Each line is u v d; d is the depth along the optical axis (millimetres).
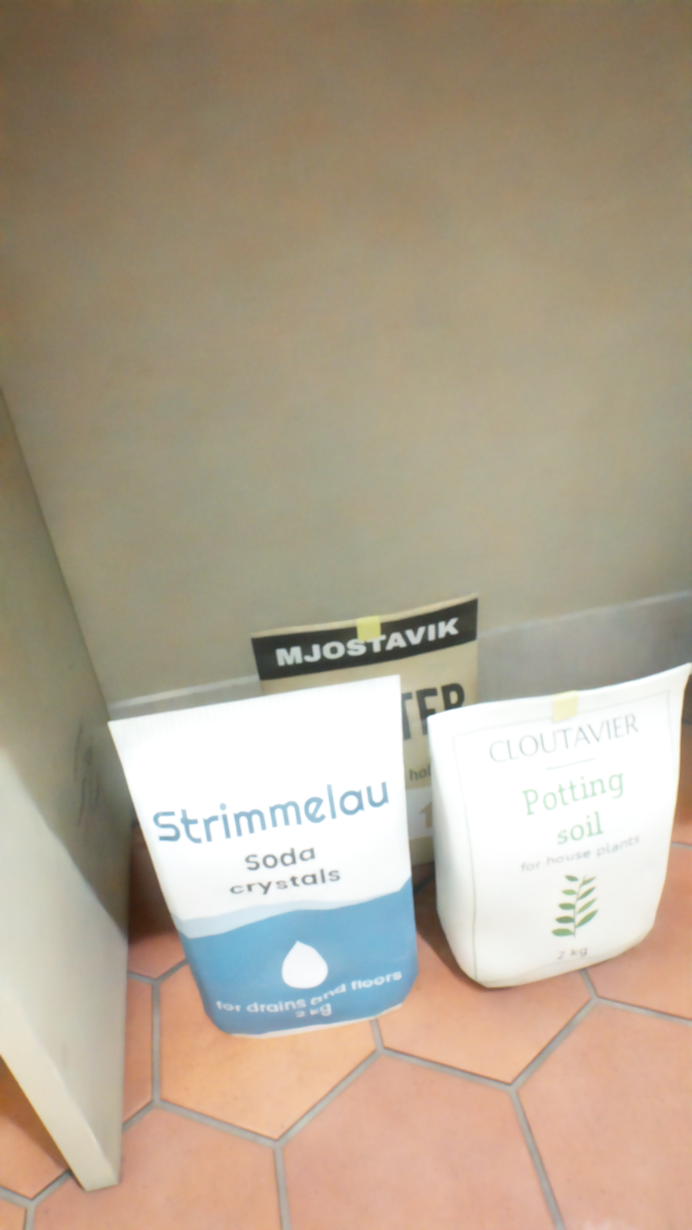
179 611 717
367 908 508
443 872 568
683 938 607
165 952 648
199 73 513
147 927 669
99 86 508
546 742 505
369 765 469
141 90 513
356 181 560
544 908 539
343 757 468
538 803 506
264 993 541
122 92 512
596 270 620
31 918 444
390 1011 585
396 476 683
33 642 551
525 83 546
